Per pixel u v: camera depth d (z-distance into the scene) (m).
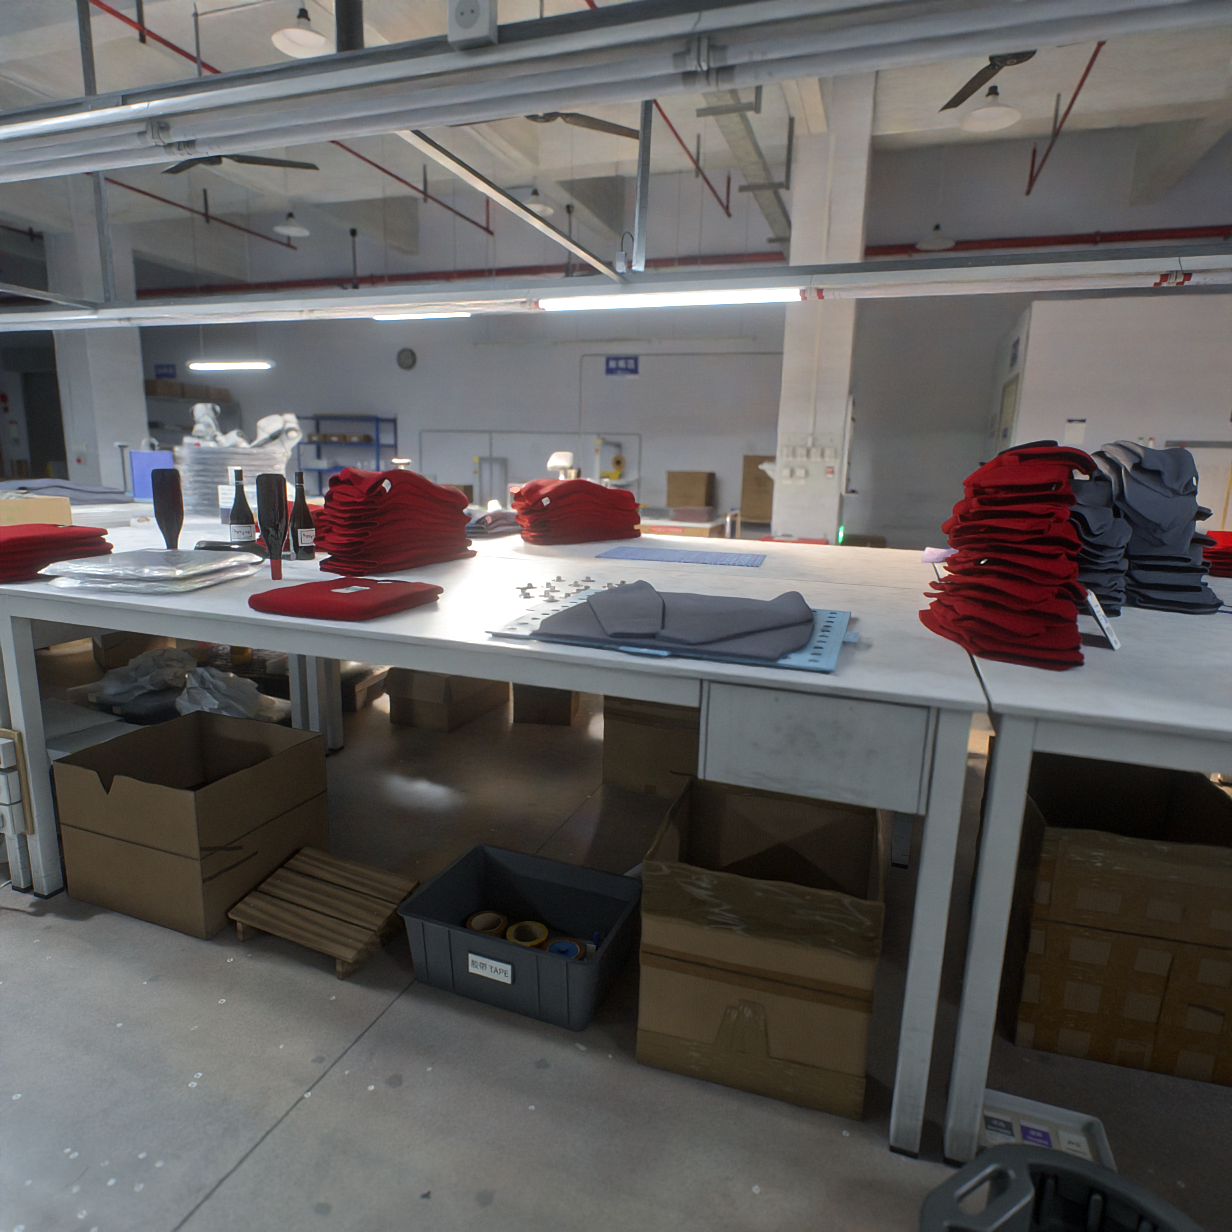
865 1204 1.344
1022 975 1.702
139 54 6.920
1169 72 5.934
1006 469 1.990
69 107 1.770
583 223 9.413
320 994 1.825
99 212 4.200
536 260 10.534
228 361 9.228
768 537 7.135
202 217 11.256
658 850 1.661
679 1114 1.518
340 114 1.537
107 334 10.026
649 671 1.420
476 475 10.450
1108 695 1.295
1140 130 8.066
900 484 9.499
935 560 3.022
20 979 1.847
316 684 3.145
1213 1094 1.605
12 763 2.077
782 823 1.908
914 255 9.011
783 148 7.015
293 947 1.995
